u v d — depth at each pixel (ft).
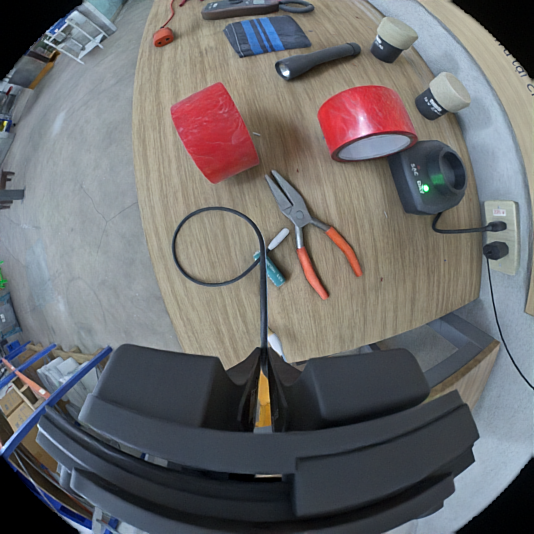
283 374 0.235
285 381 0.197
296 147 0.714
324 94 0.647
